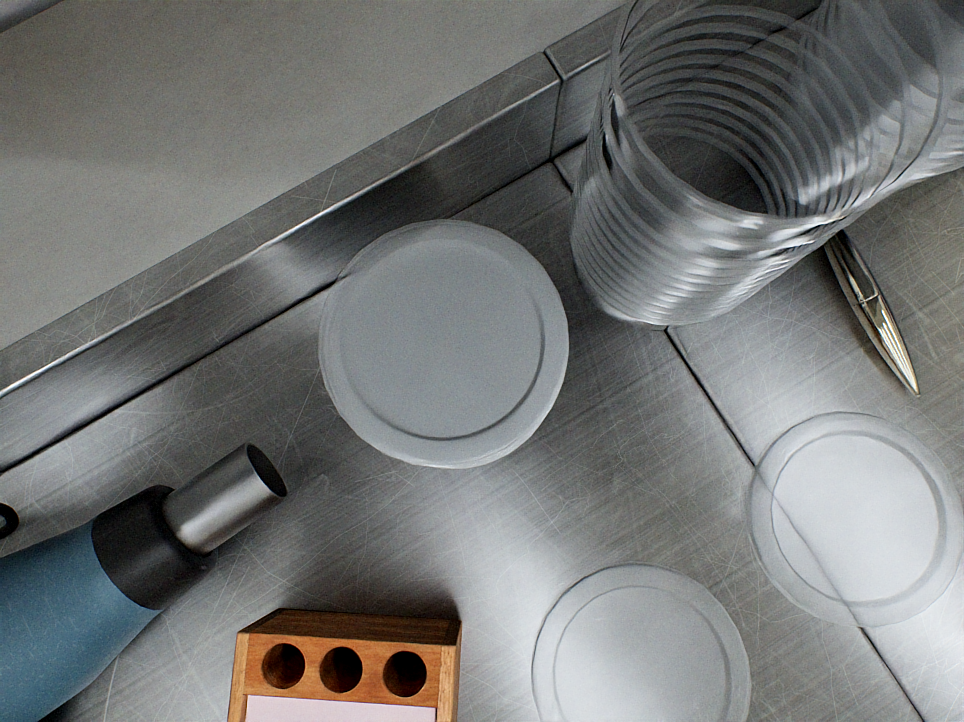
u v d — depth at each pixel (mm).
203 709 357
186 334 355
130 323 314
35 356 311
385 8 249
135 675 361
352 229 350
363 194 323
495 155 363
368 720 302
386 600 364
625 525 368
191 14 206
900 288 387
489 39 301
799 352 382
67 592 300
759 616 358
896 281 388
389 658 316
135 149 244
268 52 237
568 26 327
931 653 352
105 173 247
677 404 379
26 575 303
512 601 362
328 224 331
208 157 270
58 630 297
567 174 405
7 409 323
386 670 309
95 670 319
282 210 320
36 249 264
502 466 375
